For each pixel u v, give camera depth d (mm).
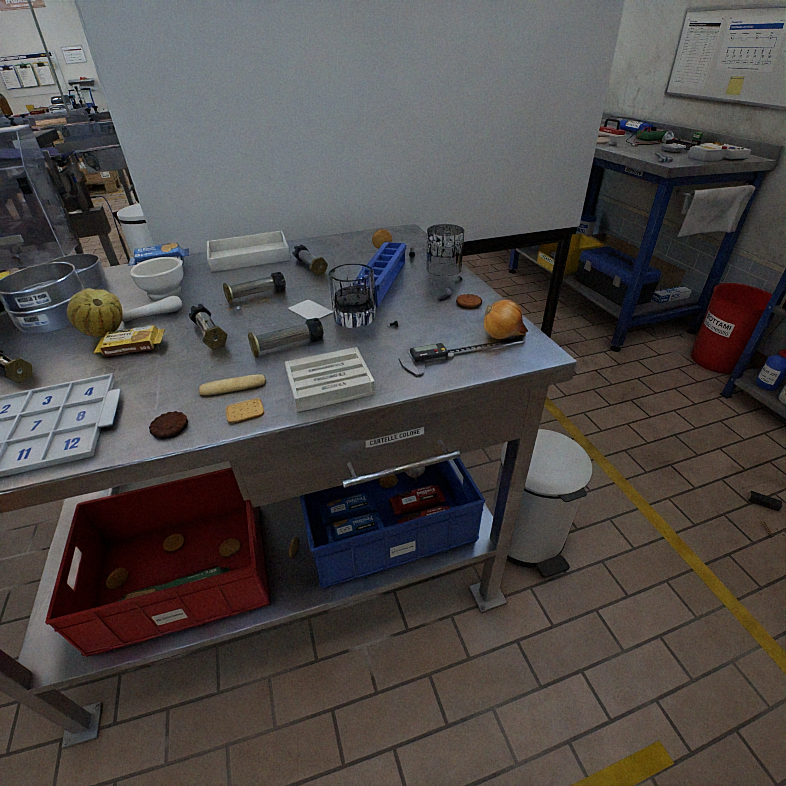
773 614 1216
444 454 739
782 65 1748
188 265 1135
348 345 806
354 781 962
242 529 1159
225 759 996
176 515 1147
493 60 1209
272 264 1120
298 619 1258
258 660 1171
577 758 981
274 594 1029
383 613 1267
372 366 752
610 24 1243
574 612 1252
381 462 757
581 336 2430
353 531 1092
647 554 1387
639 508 1526
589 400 1996
